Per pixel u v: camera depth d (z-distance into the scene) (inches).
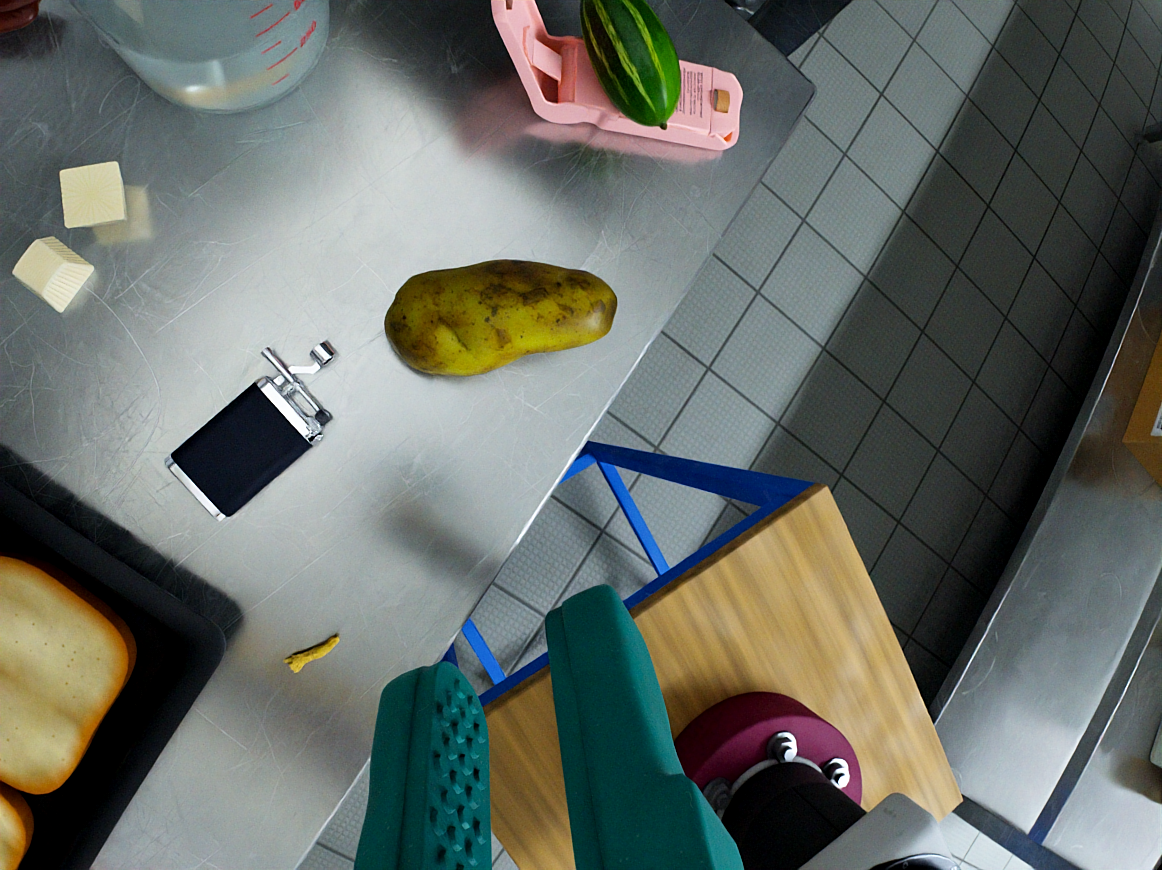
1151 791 39.34
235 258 11.59
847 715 21.11
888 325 56.17
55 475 10.83
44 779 10.21
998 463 59.73
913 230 56.84
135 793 11.16
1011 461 60.18
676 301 13.76
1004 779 51.02
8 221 10.53
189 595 11.45
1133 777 38.44
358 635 12.21
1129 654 38.73
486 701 18.91
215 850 11.52
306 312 11.92
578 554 49.32
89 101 10.85
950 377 58.03
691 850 2.25
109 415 11.07
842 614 20.96
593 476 49.55
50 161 10.70
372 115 12.16
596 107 12.43
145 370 11.22
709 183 13.92
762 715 18.56
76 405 10.92
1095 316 63.31
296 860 11.91
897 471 56.59
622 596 50.25
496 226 12.78
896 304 56.38
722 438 52.22
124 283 11.10
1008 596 50.40
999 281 59.58
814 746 18.73
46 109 10.64
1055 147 61.80
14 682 10.14
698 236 13.87
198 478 11.03
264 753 11.78
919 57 57.13
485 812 3.47
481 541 12.78
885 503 56.31
